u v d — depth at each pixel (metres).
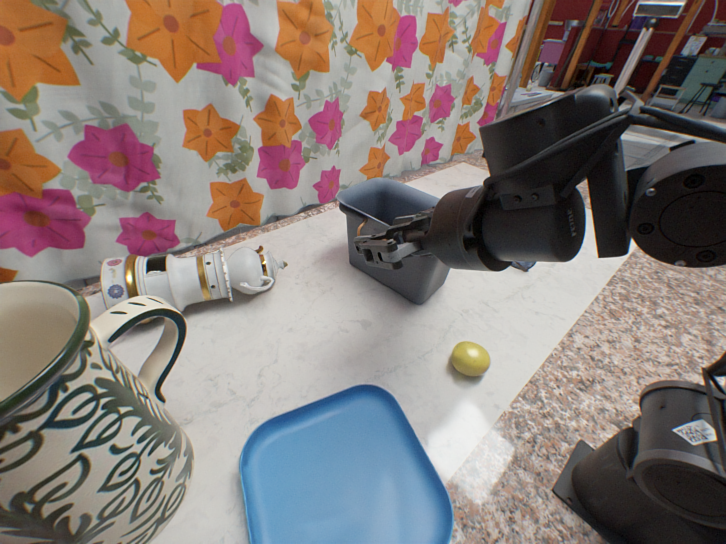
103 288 0.394
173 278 0.431
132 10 0.403
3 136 0.386
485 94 1.003
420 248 0.296
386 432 0.360
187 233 0.598
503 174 0.204
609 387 0.424
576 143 0.176
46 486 0.187
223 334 0.457
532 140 0.189
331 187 0.775
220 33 0.474
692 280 0.618
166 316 0.251
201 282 0.448
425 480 0.324
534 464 0.345
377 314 0.503
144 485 0.249
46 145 0.416
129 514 0.244
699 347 0.486
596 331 0.501
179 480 0.292
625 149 3.695
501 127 0.196
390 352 0.448
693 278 0.623
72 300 0.206
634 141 3.980
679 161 0.167
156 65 0.448
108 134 0.457
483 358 0.403
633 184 0.207
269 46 0.525
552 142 0.188
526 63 2.527
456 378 0.421
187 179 0.550
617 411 0.398
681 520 0.250
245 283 0.470
